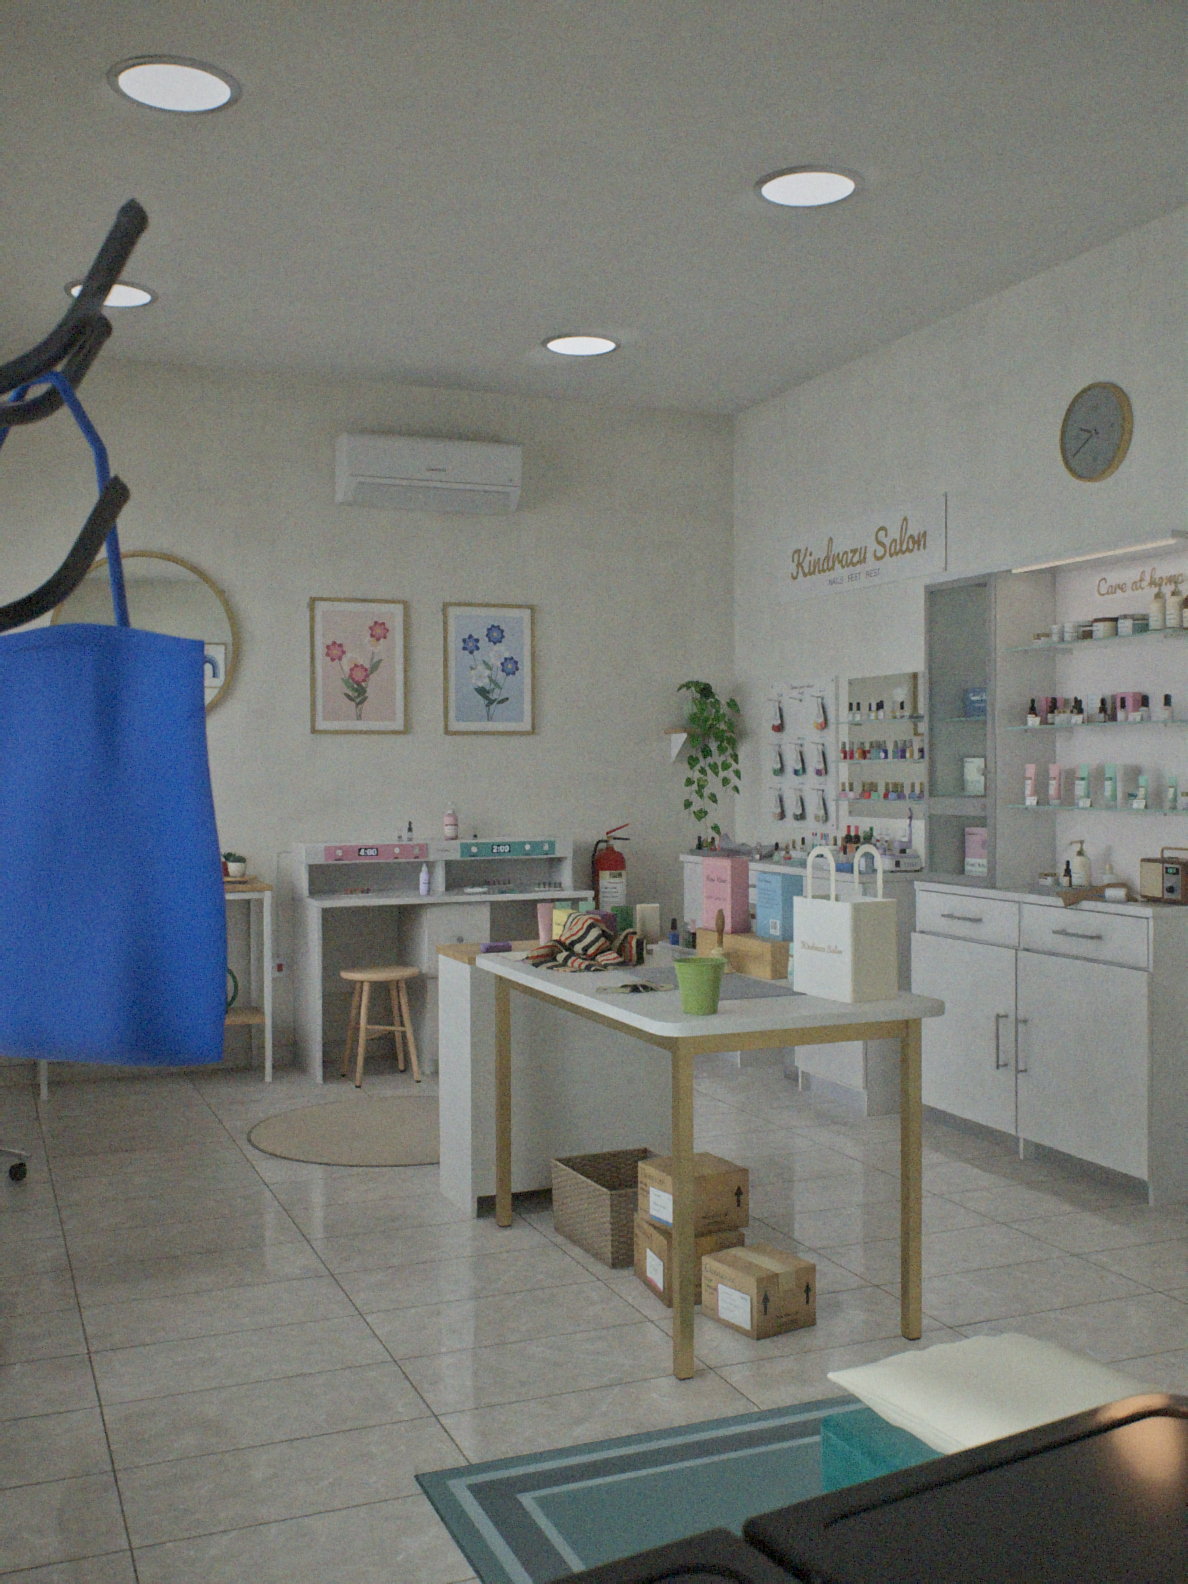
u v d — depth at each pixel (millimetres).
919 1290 3411
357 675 6750
